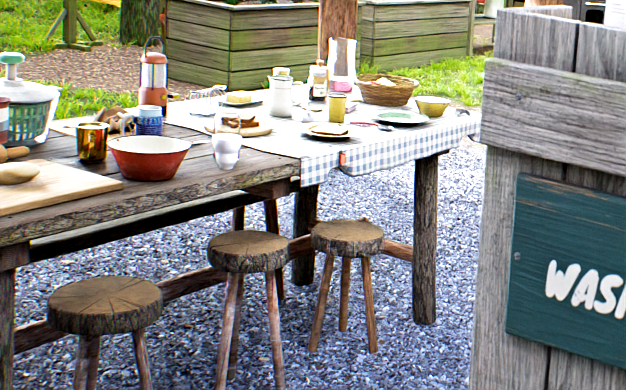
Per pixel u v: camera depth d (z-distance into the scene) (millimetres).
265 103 4158
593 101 1052
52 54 9085
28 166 2741
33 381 3508
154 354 3807
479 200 6243
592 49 1069
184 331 4026
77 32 10297
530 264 1110
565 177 1107
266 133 3655
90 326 2901
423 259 4295
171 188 2952
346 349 4037
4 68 8294
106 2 11694
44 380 3519
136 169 2944
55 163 2957
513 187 1127
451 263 5115
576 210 1080
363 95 4386
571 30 1078
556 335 1106
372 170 3731
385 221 5634
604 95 1046
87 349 2971
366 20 10916
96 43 9725
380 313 4411
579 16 9957
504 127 1100
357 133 3742
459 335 4282
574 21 1077
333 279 4731
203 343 3947
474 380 1175
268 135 3654
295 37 8988
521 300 1120
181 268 4649
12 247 2564
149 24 10007
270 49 8743
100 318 2908
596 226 1072
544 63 1095
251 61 8565
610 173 1054
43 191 2704
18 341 3022
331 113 3956
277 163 3321
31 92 3148
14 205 2578
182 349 3874
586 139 1060
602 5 9988
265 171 3268
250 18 8484
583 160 1064
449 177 6735
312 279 4644
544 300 1108
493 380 1164
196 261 4752
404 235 5455
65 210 2655
